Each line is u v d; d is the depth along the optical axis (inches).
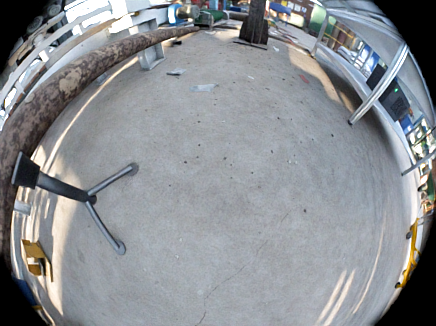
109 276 9.49
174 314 8.18
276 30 61.72
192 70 24.52
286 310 7.68
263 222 12.93
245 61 26.93
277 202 13.75
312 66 31.28
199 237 12.43
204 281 10.39
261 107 19.61
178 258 11.45
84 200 9.17
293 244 11.64
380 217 10.38
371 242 8.92
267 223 12.86
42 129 3.87
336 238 11.07
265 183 14.68
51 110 4.28
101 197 13.79
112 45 8.34
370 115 23.71
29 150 2.81
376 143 18.13
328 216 12.53
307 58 35.02
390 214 9.64
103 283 8.78
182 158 15.99
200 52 29.39
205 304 9.06
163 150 16.46
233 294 9.61
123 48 9.97
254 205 13.71
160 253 11.58
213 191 14.40
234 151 16.34
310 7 85.30
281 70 26.11
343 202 13.04
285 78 24.38
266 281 10.06
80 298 5.91
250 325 7.21
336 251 10.25
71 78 5.18
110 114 19.91
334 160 15.83
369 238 9.45
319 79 26.96
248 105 19.71
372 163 15.53
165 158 16.01
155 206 13.67
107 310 6.53
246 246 11.96
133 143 17.01
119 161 15.90
